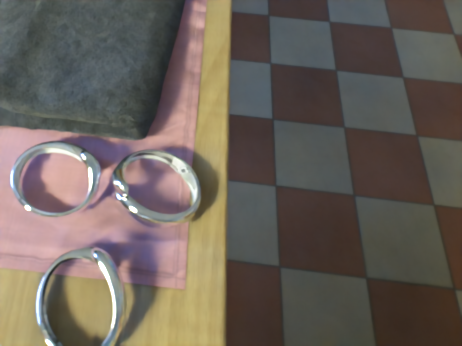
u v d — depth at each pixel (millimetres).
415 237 1112
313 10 1521
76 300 315
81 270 325
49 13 414
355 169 1205
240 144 1233
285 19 1494
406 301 1031
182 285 322
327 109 1306
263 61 1394
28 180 360
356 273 1060
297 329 991
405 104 1325
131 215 330
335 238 1103
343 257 1079
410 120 1296
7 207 348
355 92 1343
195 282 324
